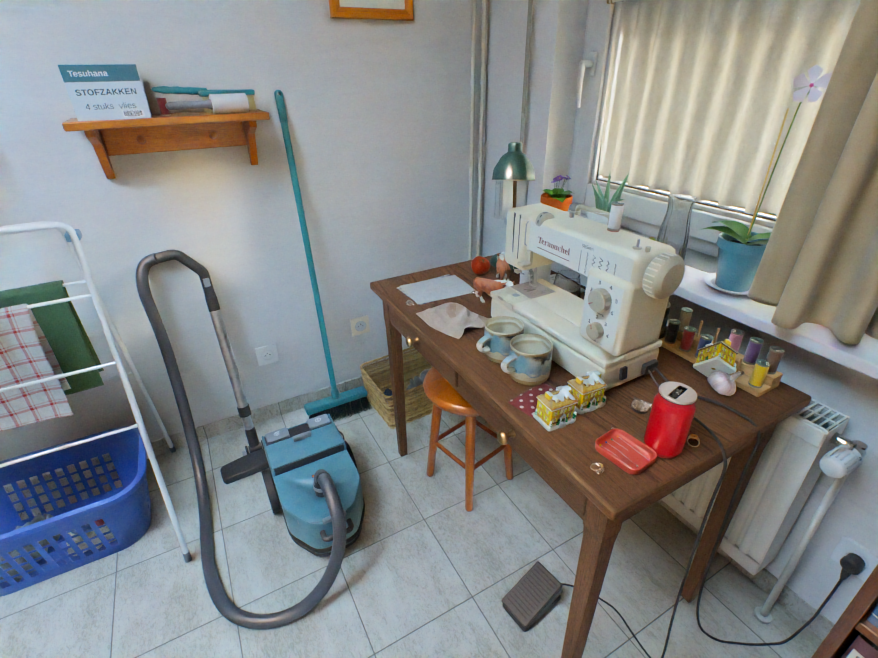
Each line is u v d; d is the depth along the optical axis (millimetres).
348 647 1229
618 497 739
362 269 1969
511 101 1786
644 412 915
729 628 1257
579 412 914
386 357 2136
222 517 1595
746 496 1180
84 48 1272
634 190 1536
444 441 1906
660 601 1323
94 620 1300
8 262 1384
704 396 962
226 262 1688
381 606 1322
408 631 1262
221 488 1707
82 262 1184
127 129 1375
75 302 1510
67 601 1348
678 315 1375
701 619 1278
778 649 1210
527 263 1109
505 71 1773
